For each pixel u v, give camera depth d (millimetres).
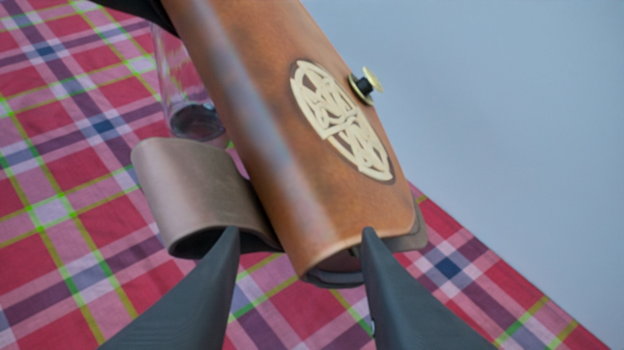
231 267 139
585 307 398
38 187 460
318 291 409
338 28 496
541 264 415
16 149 490
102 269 407
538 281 425
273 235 223
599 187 349
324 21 509
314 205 191
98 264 410
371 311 133
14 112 526
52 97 548
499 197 422
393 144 501
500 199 422
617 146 328
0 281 392
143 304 389
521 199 405
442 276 429
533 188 392
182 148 178
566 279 402
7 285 390
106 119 531
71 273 402
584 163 350
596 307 390
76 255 414
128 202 456
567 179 366
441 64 414
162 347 97
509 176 405
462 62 397
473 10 371
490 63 377
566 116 347
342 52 506
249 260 424
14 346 358
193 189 169
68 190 460
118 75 585
